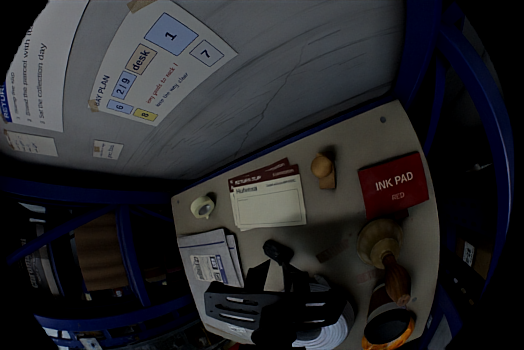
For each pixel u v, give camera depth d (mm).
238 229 340
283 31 158
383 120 202
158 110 244
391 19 108
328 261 230
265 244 288
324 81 267
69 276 289
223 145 448
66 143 195
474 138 231
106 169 373
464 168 345
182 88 217
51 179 267
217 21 131
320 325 114
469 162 314
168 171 529
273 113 350
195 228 422
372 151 213
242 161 376
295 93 293
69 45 57
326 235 240
